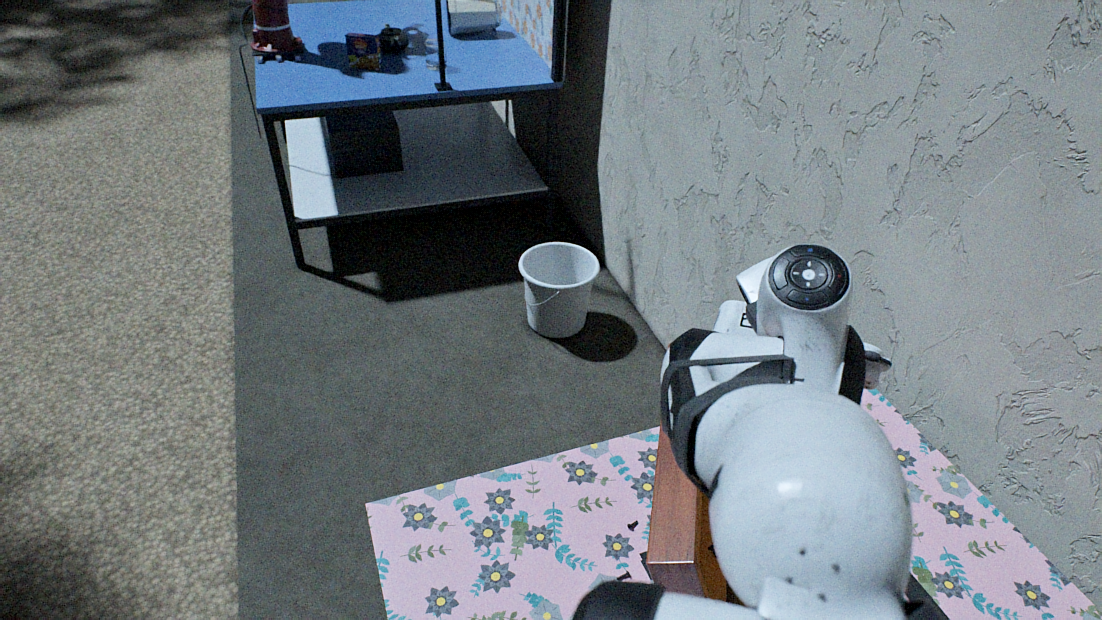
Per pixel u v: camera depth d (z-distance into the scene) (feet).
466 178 10.464
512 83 9.248
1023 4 3.759
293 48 9.643
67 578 6.224
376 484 7.032
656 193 8.225
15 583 6.170
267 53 9.535
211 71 15.714
